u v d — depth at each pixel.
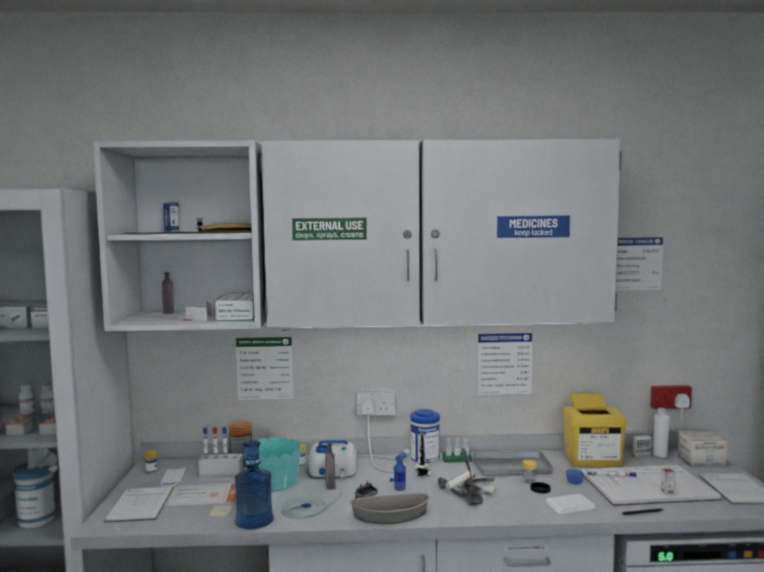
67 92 2.212
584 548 1.860
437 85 2.255
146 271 2.274
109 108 2.223
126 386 2.303
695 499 1.959
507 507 1.928
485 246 2.003
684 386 2.390
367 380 2.367
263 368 2.345
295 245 1.981
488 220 1.994
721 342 2.400
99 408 2.061
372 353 2.356
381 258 1.995
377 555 1.839
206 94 2.230
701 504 1.935
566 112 2.282
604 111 2.286
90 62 2.203
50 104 2.214
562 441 2.401
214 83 2.226
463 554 1.848
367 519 1.838
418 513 1.864
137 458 2.369
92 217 2.027
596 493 2.019
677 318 2.384
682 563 1.865
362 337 2.348
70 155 2.236
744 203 2.343
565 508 1.888
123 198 2.119
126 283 2.136
